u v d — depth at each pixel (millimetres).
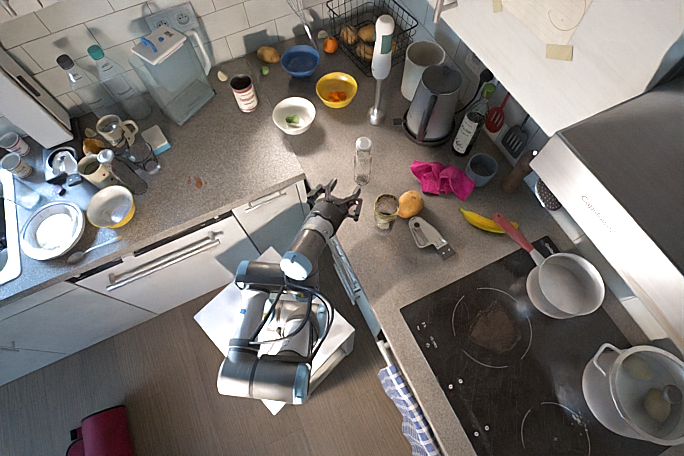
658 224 307
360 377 1759
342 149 1215
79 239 1116
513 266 1023
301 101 1238
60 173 1166
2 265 1249
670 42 357
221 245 1442
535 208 1099
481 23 590
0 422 1729
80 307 1367
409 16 1356
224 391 681
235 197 1155
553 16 464
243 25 1314
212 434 1680
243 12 1273
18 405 1759
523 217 1088
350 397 1724
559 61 486
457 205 1113
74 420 1724
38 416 1736
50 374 1816
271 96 1324
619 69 417
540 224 1077
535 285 943
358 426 1672
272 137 1247
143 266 1316
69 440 1689
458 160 1180
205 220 1167
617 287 963
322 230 758
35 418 1733
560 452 835
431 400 895
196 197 1161
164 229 1118
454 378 910
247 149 1230
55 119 1172
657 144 312
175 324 1898
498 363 920
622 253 341
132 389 1774
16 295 1058
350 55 1395
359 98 1304
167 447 1664
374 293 1012
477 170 1144
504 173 1153
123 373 1806
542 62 512
